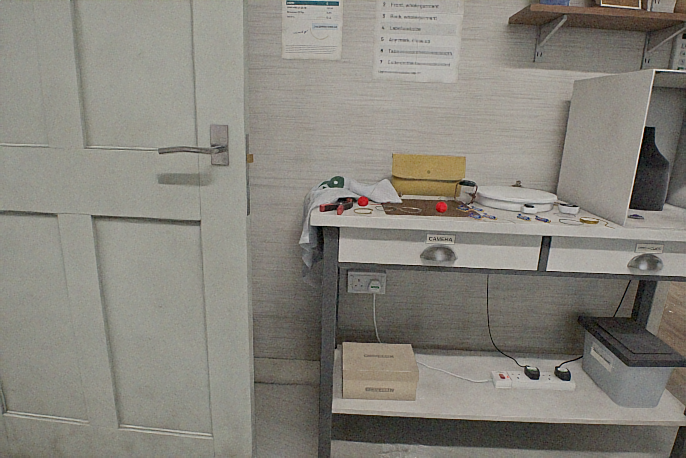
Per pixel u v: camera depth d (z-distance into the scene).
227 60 0.914
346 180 1.357
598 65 1.444
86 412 1.204
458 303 1.692
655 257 1.138
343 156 1.563
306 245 1.189
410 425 1.584
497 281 1.662
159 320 1.106
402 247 1.163
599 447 1.487
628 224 1.117
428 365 1.554
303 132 1.547
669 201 1.450
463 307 1.696
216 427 1.163
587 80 1.303
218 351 1.100
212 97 0.936
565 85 1.466
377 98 1.506
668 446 1.490
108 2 0.914
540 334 1.713
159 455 1.206
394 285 1.684
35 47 0.950
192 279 1.068
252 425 1.166
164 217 1.017
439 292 1.684
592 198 1.256
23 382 1.196
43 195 1.027
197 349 1.119
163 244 1.050
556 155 1.529
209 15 0.893
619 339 1.373
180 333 1.111
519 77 1.467
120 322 1.117
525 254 1.153
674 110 1.391
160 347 1.127
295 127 1.543
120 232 1.051
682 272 1.148
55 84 0.956
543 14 1.264
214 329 1.084
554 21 1.312
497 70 1.464
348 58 1.475
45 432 1.220
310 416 1.616
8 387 1.206
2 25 0.943
